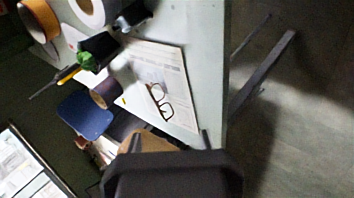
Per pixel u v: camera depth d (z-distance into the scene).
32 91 1.513
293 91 1.355
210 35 0.490
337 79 1.145
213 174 0.194
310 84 1.259
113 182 0.203
